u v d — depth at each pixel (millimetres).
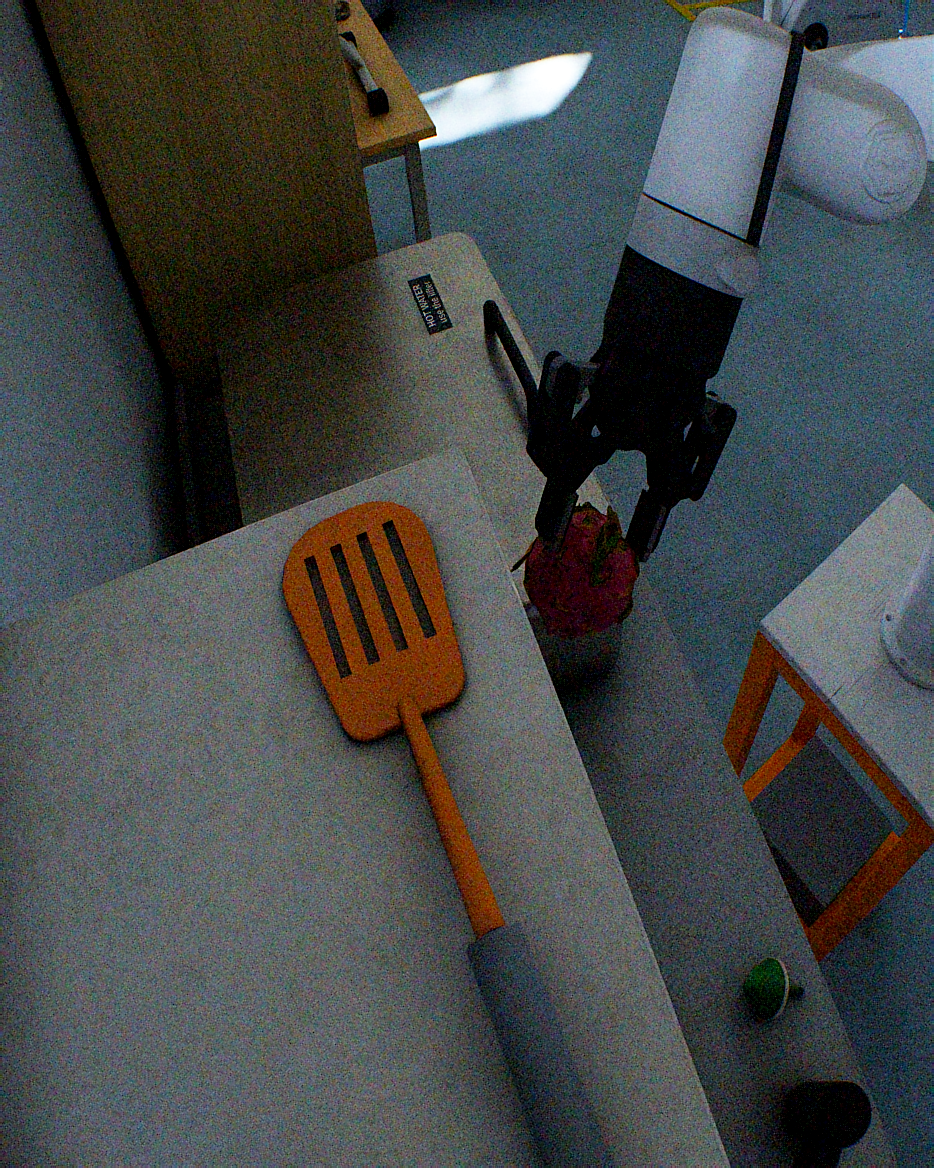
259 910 333
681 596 1992
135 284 1133
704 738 863
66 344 727
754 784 1508
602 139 3061
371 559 417
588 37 3564
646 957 307
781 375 2327
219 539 435
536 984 280
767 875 781
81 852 353
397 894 331
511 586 400
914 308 2432
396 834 344
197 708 385
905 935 1520
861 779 1704
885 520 1036
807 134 397
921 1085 1364
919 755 871
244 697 385
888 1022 1440
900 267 2540
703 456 527
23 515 534
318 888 336
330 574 406
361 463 876
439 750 362
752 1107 672
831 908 1370
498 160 3043
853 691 922
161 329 1133
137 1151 285
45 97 807
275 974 319
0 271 580
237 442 914
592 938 314
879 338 2373
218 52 893
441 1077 293
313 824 350
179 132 946
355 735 363
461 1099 288
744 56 383
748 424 2244
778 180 420
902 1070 1387
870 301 2462
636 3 3750
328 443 896
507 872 331
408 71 3535
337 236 1129
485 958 284
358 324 991
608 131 3090
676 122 417
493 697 372
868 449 2158
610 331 472
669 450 506
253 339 1002
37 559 542
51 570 565
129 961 326
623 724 882
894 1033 1426
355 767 362
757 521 2077
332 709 377
